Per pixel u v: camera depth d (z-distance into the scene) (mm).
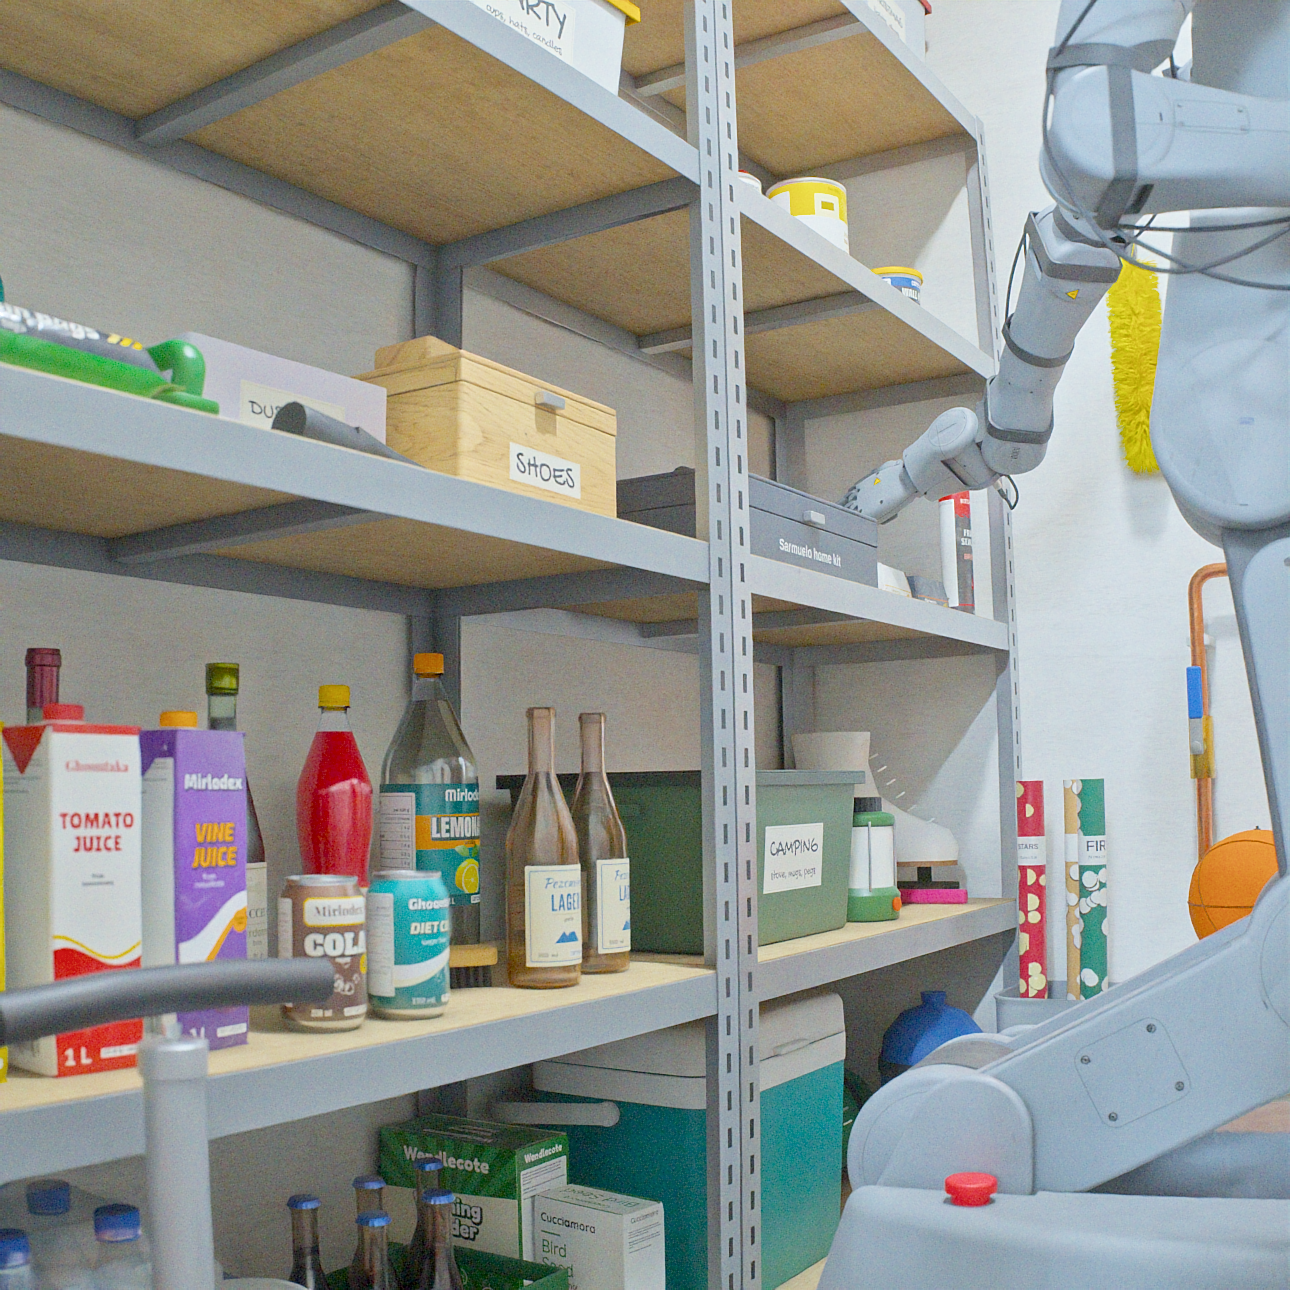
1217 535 1166
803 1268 1686
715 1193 1411
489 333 1822
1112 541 2145
